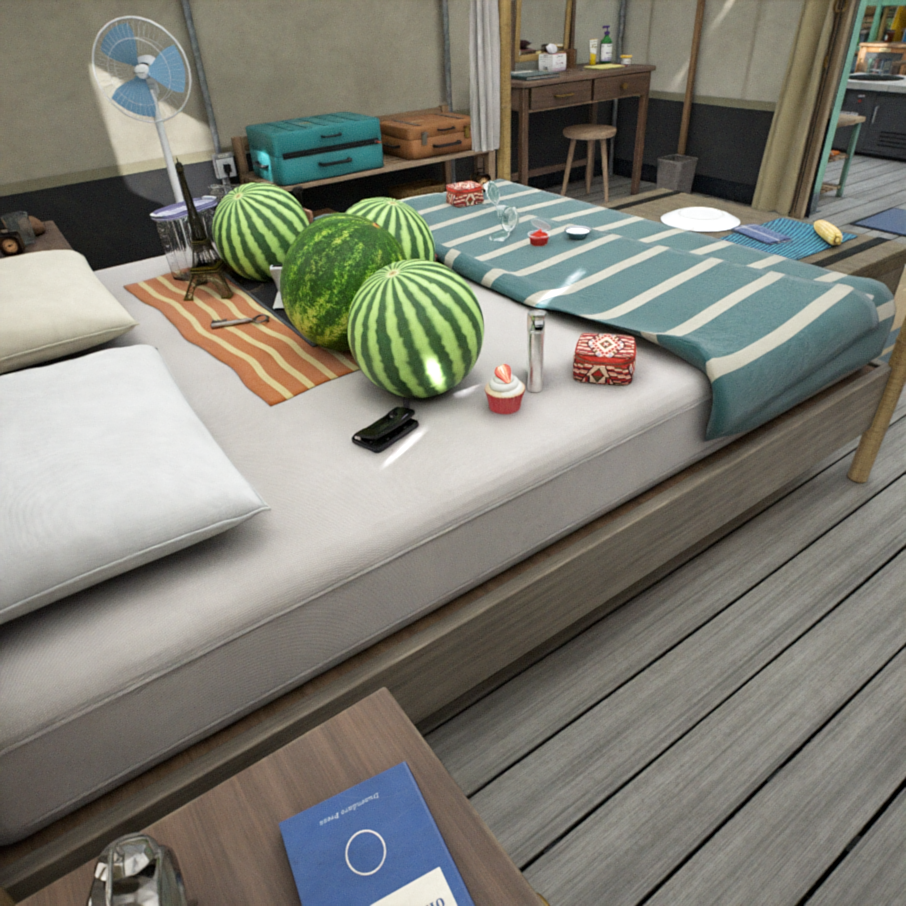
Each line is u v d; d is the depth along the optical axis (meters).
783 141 3.459
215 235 1.603
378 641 0.999
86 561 0.767
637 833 1.089
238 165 3.231
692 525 1.352
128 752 0.802
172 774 0.844
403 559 0.935
